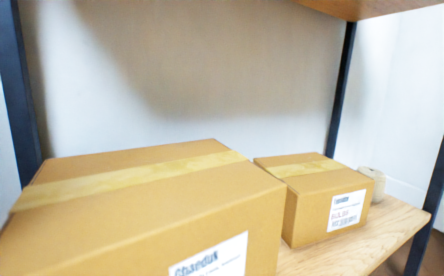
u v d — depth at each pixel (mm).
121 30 372
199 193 230
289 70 609
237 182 260
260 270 272
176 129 466
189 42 439
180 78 446
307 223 366
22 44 289
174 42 423
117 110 396
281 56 582
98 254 149
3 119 317
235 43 497
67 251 147
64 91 348
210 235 207
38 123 339
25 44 312
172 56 427
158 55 413
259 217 247
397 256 672
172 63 430
